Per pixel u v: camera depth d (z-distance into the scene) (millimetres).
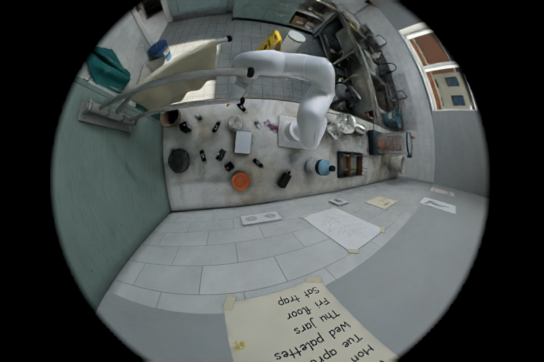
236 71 191
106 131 156
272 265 296
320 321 126
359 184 1026
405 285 118
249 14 971
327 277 233
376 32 688
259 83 1478
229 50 1246
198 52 211
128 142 277
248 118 683
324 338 90
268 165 758
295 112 756
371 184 1059
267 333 114
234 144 685
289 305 174
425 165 856
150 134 429
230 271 271
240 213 643
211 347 72
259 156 735
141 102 222
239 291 211
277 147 757
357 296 157
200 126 614
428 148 778
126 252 201
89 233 79
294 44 1180
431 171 773
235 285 228
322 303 165
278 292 209
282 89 1579
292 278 247
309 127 354
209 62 278
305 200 792
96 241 95
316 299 178
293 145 772
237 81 374
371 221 438
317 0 562
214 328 113
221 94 1370
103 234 129
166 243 343
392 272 174
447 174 537
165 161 580
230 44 1221
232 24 1107
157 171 513
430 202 417
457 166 380
